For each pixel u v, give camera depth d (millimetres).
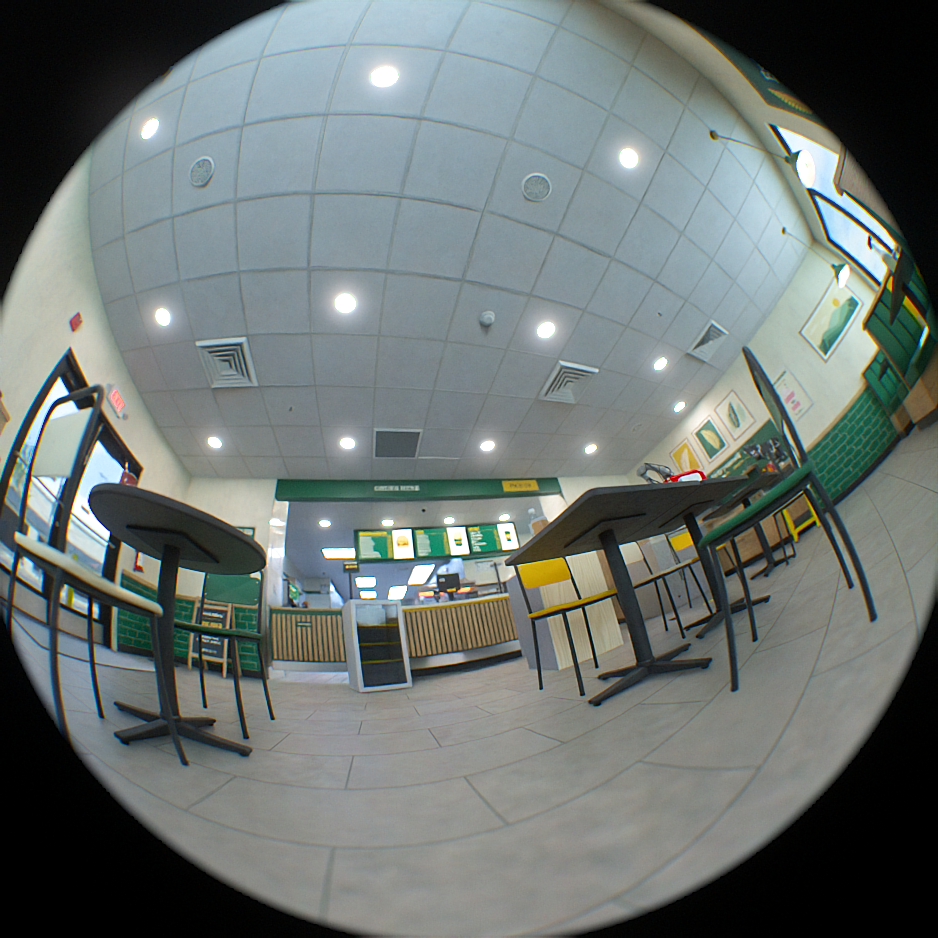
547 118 1049
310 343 2304
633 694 756
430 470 4330
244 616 2612
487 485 4746
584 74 665
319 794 316
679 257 2003
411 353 2651
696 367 3368
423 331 2481
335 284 1935
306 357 2411
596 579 2255
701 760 215
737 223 1534
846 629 187
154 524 584
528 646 2227
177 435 2633
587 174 1424
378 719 1092
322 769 460
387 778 454
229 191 1021
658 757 303
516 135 1178
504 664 2920
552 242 1926
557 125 1093
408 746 711
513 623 3558
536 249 1975
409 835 208
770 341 2611
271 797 240
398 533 5772
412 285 2099
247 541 765
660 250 1961
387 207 1537
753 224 1475
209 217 1102
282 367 2420
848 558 465
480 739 730
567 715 786
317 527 5293
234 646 776
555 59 582
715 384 3722
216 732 497
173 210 878
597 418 3997
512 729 779
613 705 728
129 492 445
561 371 3100
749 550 2671
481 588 6454
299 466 3681
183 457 2958
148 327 1502
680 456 4497
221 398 2465
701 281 2215
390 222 1637
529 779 395
